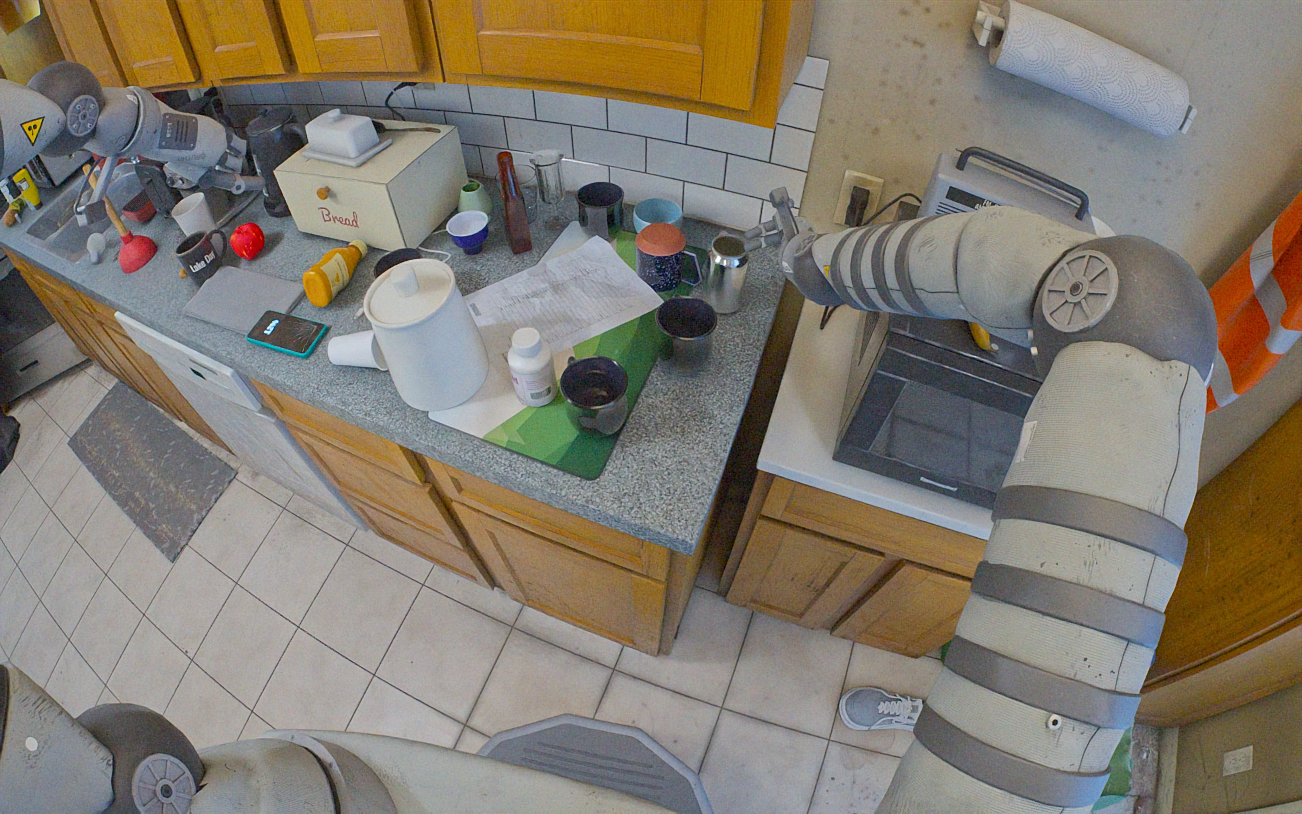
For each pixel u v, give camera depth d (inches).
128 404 76.46
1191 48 19.17
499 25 23.42
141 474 68.48
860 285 18.14
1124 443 7.28
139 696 49.62
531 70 24.67
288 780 12.90
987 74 26.95
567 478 29.89
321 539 65.00
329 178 36.47
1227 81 19.05
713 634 59.83
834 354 39.23
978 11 22.36
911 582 40.45
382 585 61.99
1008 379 24.42
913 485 33.03
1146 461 7.06
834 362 38.78
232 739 48.88
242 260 41.55
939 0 24.93
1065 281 8.99
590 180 44.08
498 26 23.47
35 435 72.07
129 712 10.03
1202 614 35.48
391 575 62.80
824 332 40.47
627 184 43.19
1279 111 17.96
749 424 61.47
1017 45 21.50
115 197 55.32
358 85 43.21
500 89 39.81
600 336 35.78
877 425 29.63
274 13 25.90
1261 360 23.71
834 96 32.21
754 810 48.44
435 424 31.78
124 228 39.86
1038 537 7.91
